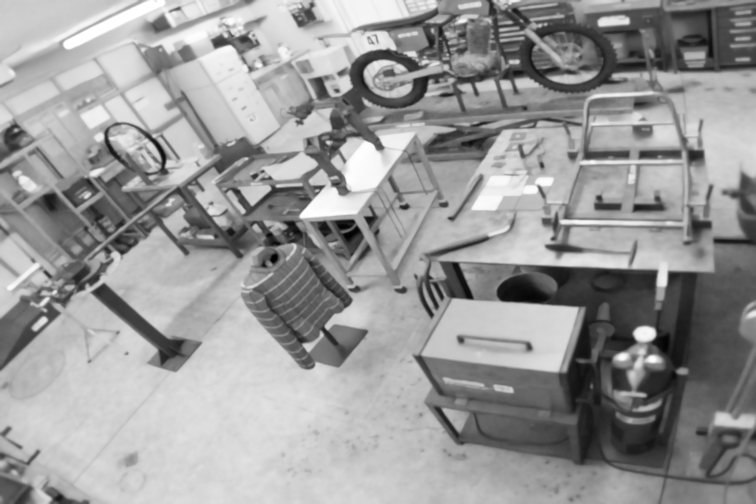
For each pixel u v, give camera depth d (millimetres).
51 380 3282
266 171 3189
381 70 4182
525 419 1576
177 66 5481
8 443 2511
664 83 4520
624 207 1684
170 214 5139
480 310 1634
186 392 2805
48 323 3979
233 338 3115
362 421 2305
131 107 5232
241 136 6121
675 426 1786
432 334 1607
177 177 3496
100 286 2654
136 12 2938
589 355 1644
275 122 6393
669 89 4371
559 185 1986
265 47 6924
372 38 3755
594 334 2019
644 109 4145
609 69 3303
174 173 3602
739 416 1184
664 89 4399
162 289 3895
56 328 3899
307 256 2451
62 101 4413
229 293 3560
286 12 6402
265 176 3059
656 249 1516
